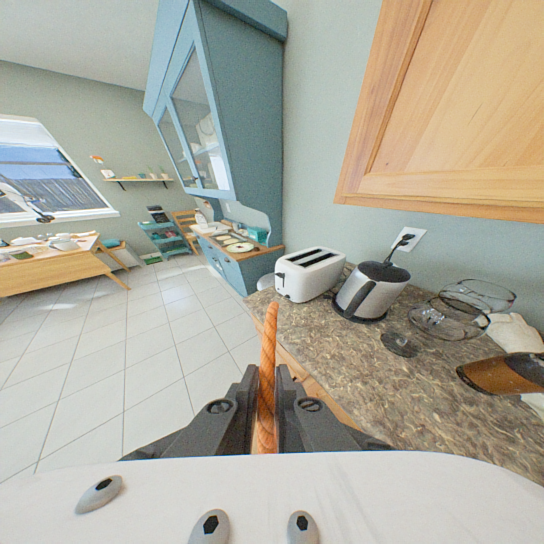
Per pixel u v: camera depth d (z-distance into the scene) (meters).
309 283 0.472
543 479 0.225
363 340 0.424
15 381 1.036
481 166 0.215
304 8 0.470
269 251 1.136
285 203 0.971
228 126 0.605
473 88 0.191
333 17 0.436
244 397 0.059
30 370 1.095
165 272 2.262
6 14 0.904
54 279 1.386
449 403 0.303
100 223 2.114
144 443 0.779
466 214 0.255
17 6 0.865
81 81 1.457
